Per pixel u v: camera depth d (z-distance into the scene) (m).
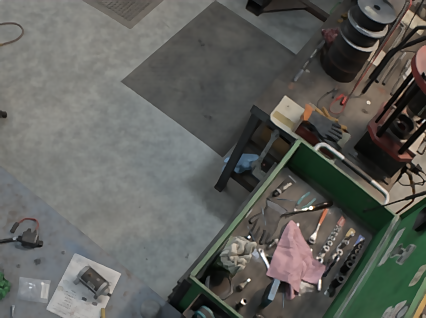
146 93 3.852
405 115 2.445
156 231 3.465
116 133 3.734
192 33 4.080
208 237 3.451
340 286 2.288
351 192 2.349
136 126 3.757
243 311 2.250
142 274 3.360
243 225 2.396
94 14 4.153
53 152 3.676
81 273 2.344
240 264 2.086
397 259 1.939
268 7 4.158
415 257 1.772
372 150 2.569
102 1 4.209
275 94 2.782
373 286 1.991
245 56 4.003
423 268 1.634
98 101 3.834
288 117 2.724
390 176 2.591
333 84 2.820
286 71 2.844
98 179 3.601
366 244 2.363
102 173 3.618
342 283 2.211
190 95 3.852
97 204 3.534
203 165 3.645
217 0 4.238
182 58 3.982
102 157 3.663
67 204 3.533
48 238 2.482
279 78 2.824
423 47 2.105
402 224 2.177
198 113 3.794
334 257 2.283
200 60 3.977
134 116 3.788
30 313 2.354
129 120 3.775
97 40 4.049
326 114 2.601
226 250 2.136
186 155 3.673
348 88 2.813
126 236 3.452
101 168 3.632
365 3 2.413
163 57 3.980
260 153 3.098
